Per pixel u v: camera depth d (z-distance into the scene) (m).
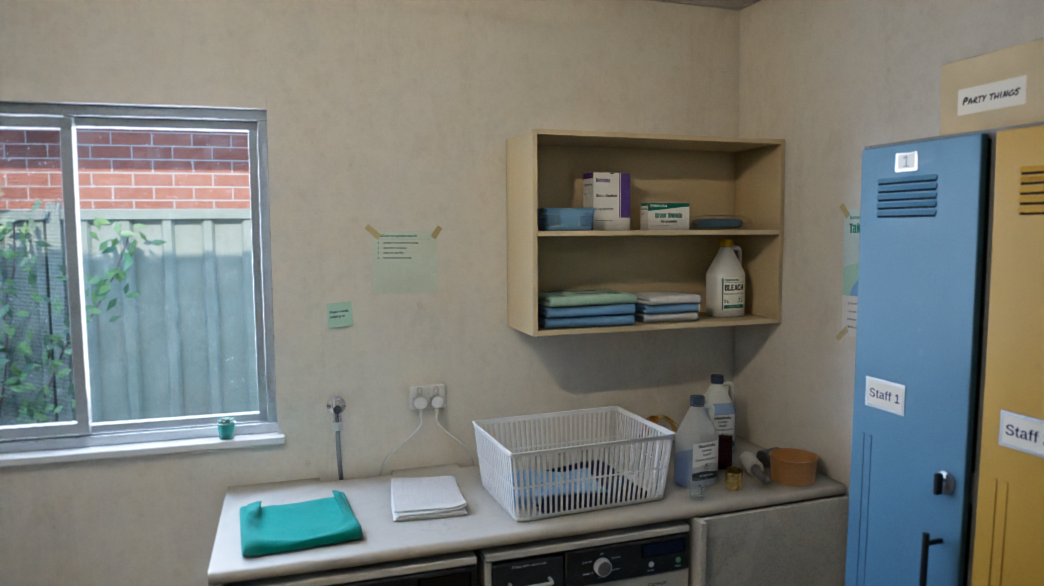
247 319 3.690
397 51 2.246
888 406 1.403
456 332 2.379
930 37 1.832
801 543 2.118
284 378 2.222
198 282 3.623
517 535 1.853
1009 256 1.151
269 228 2.206
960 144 1.231
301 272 2.212
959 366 1.248
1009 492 1.161
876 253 1.423
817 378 2.287
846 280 2.151
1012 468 1.156
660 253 2.576
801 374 2.359
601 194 2.348
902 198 1.355
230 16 2.090
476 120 2.341
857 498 1.490
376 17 2.218
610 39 2.461
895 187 1.369
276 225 2.179
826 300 2.237
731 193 2.646
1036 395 1.114
